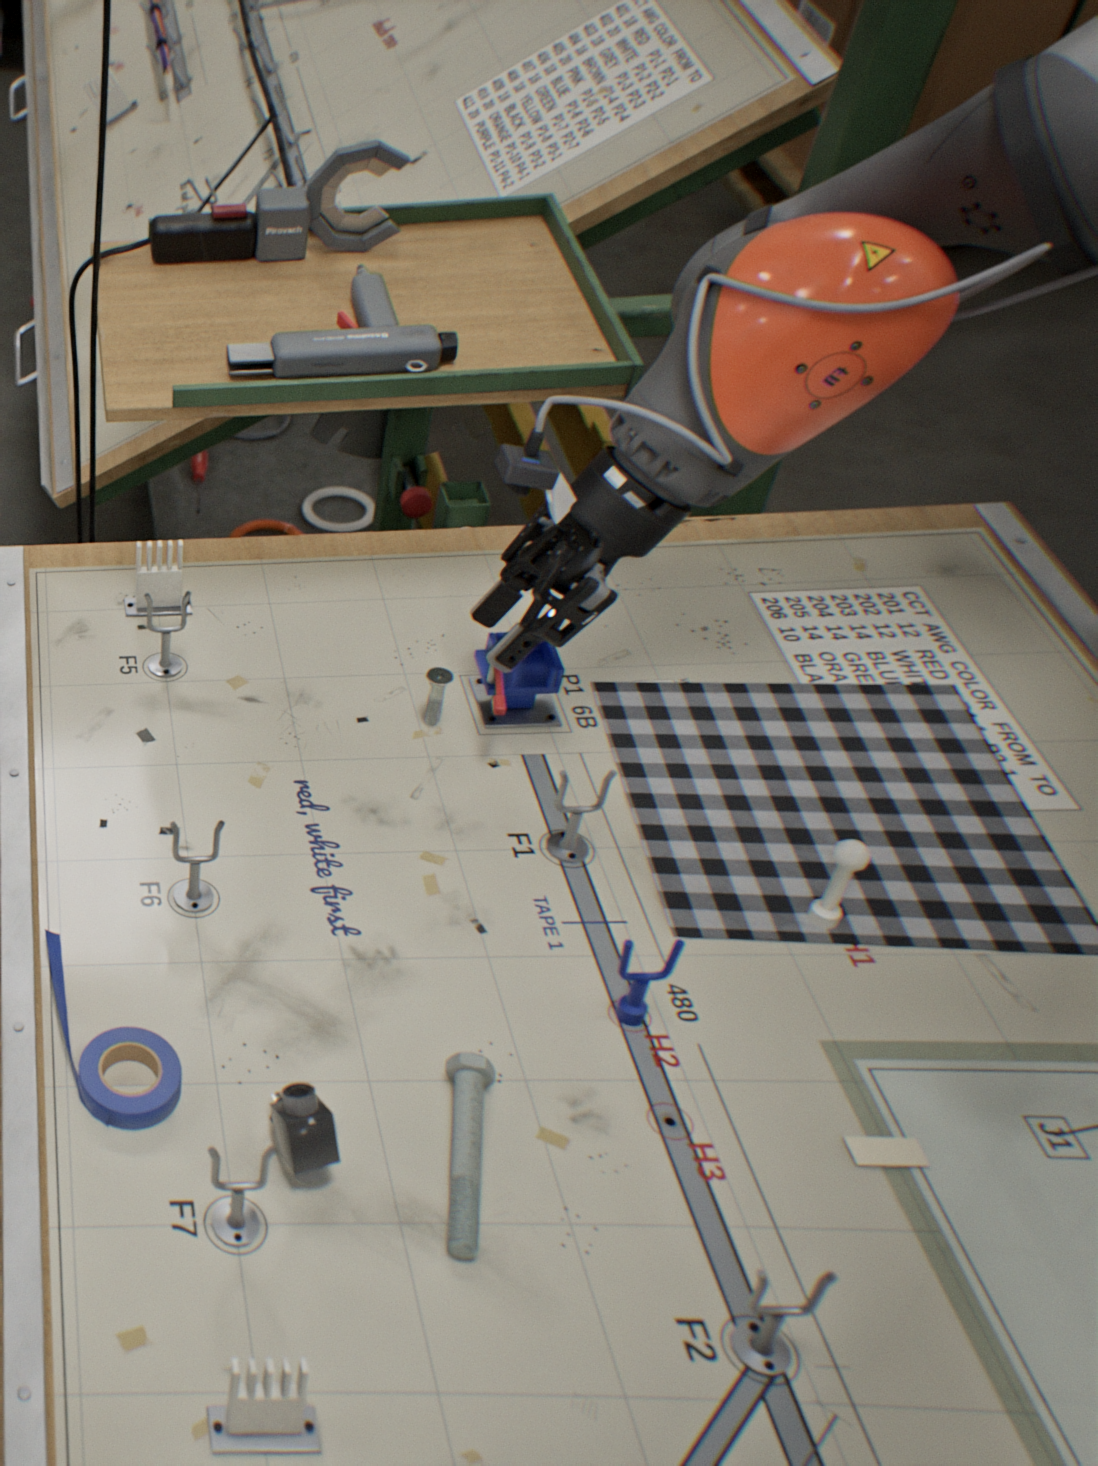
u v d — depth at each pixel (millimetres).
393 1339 974
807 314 1086
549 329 1556
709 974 1156
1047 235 1068
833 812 1260
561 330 1554
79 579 1508
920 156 1130
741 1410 944
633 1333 975
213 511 2908
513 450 1217
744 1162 1052
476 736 1335
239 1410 915
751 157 1739
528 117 1943
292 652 1420
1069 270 1101
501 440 3074
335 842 1256
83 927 1204
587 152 1832
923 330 1091
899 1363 963
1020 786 1275
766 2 1817
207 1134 1075
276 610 1463
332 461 3004
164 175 2390
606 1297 990
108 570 1516
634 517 1194
